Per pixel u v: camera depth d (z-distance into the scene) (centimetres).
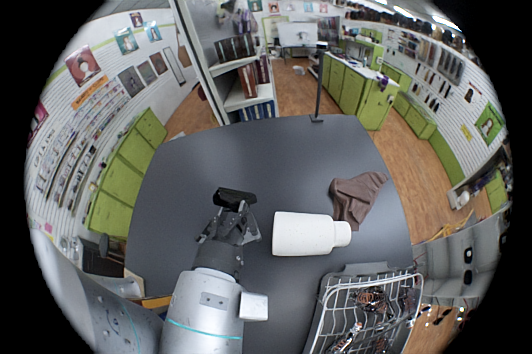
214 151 61.5
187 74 334.4
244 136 63.5
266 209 44.8
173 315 7.5
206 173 55.7
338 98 196.7
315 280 31.8
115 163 124.3
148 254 39.8
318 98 53.1
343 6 167.3
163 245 41.6
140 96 179.9
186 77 333.3
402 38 86.8
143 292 29.8
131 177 158.2
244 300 11.9
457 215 74.0
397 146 156.2
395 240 31.8
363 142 53.4
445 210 88.9
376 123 163.1
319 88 48.5
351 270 30.1
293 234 29.0
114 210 117.7
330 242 28.1
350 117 62.9
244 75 76.8
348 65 128.5
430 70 71.7
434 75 68.6
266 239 40.0
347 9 179.1
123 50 77.7
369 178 43.5
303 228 29.6
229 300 11.3
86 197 81.6
